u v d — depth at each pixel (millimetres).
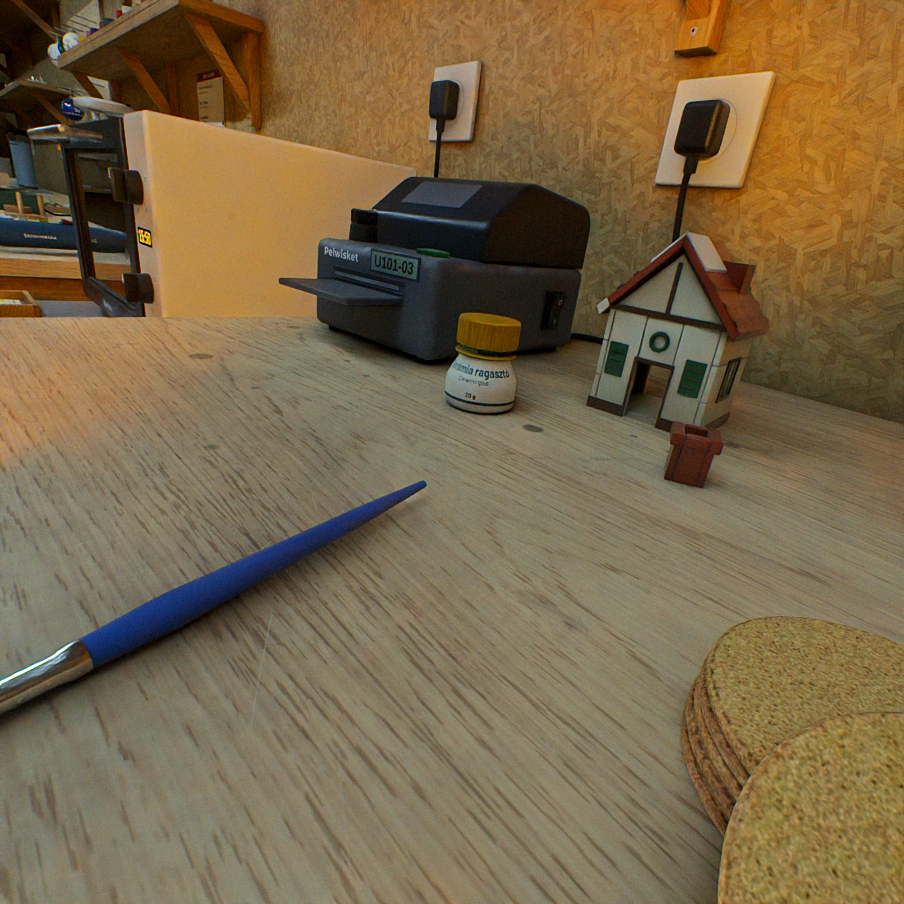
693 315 305
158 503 183
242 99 1068
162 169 535
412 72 755
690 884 93
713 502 242
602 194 579
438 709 120
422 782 103
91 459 206
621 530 207
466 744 112
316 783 101
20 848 85
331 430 264
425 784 103
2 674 114
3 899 79
